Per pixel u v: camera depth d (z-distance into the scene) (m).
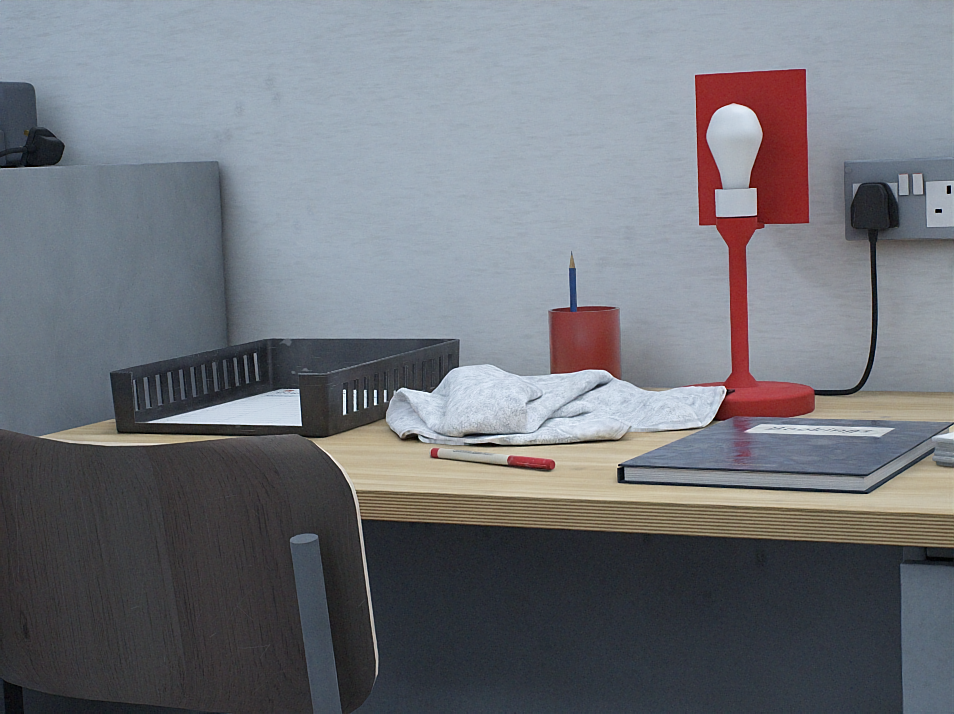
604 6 2.234
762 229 2.184
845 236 2.105
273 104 2.429
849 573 2.107
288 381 2.339
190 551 1.475
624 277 2.259
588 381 1.987
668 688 2.210
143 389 2.092
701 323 2.226
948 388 2.116
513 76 2.290
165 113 2.496
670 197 2.225
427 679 2.339
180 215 2.375
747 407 1.953
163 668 1.514
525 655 2.281
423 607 2.331
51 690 1.583
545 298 2.303
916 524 1.442
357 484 1.663
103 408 2.235
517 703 2.292
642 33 2.218
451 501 1.602
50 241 2.144
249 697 1.495
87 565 1.519
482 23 2.299
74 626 1.543
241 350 2.287
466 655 2.313
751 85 2.047
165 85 2.492
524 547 2.266
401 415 1.958
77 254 2.188
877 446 1.655
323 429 1.947
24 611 1.570
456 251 2.345
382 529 2.343
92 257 2.214
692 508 1.515
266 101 2.433
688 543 2.181
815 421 1.817
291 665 1.477
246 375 2.488
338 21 2.379
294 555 1.412
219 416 2.092
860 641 2.110
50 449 1.505
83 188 2.198
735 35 2.173
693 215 2.216
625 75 2.232
